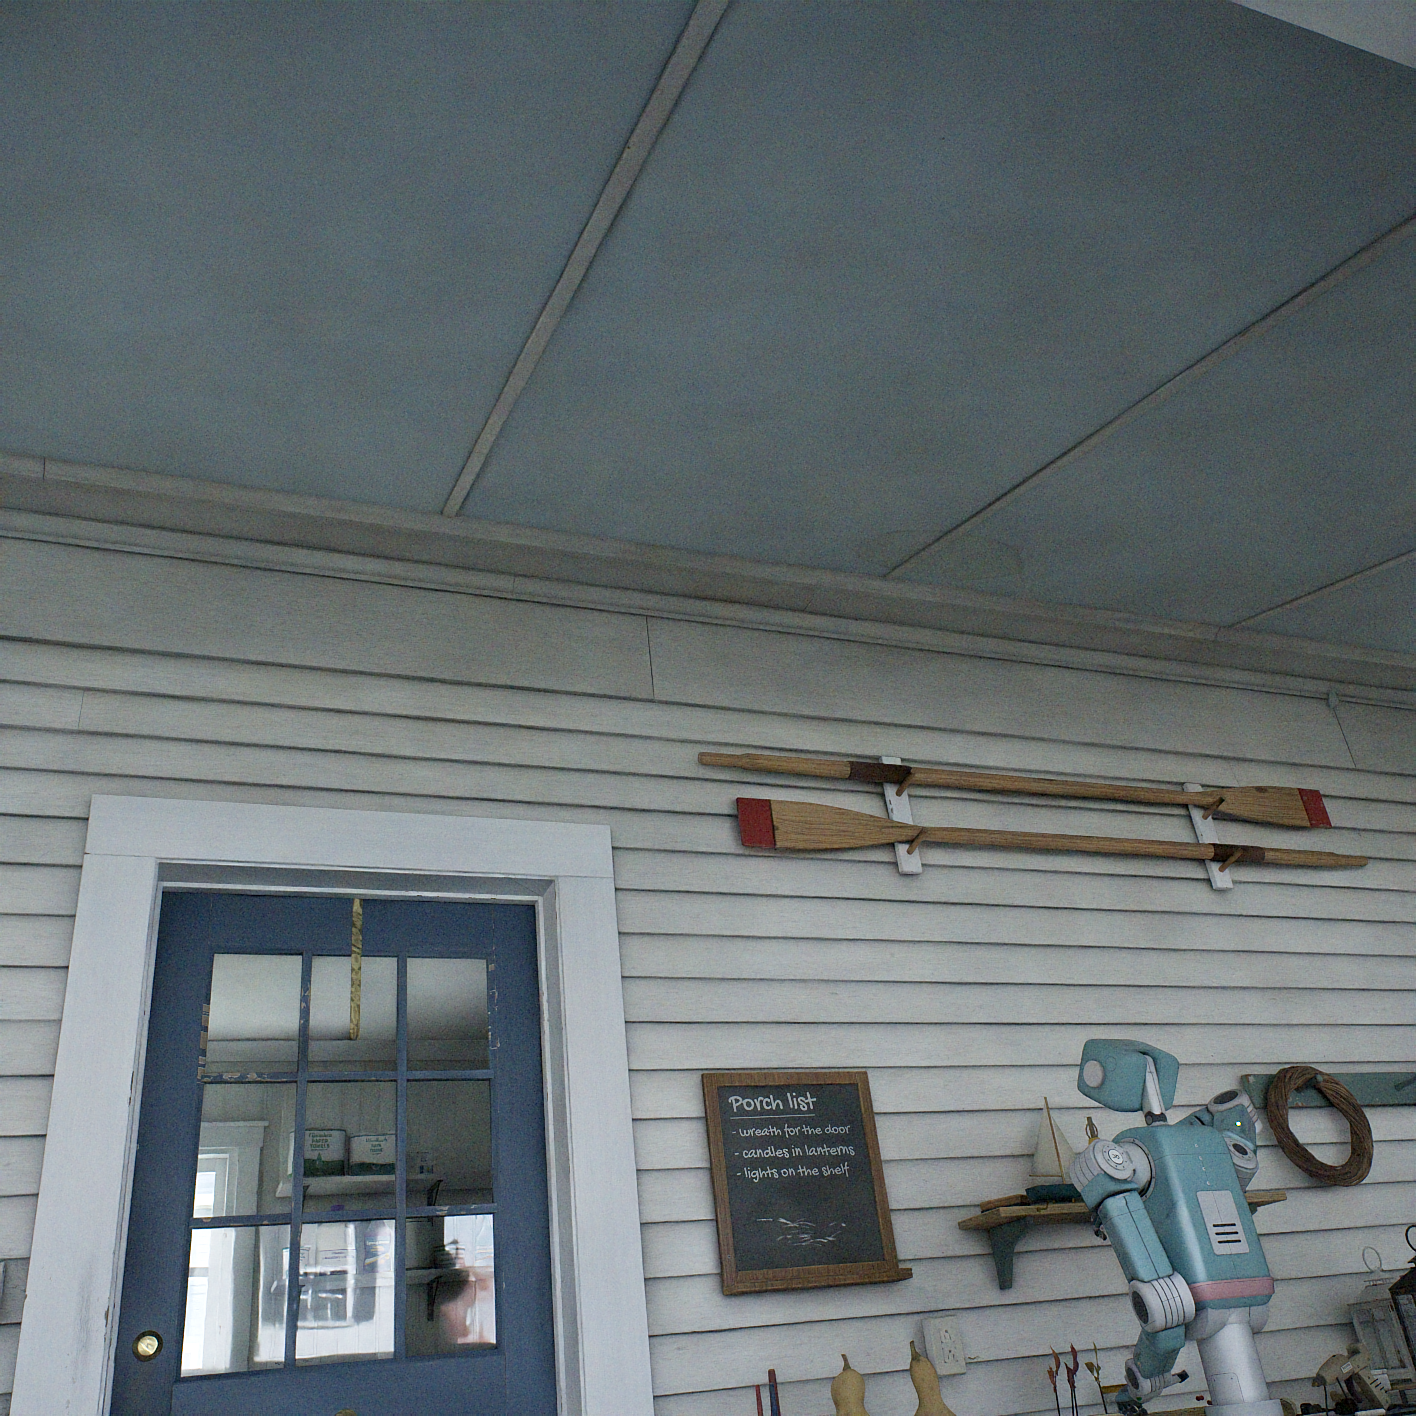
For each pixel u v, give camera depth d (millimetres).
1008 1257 2978
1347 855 4011
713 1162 2868
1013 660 3979
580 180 1989
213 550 3144
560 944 3007
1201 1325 2131
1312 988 3795
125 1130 2489
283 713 3051
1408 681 4498
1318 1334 3250
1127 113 1858
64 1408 2249
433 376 2548
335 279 2231
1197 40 1726
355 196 2019
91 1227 2393
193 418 2703
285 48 1725
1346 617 3987
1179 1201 2194
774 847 3280
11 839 2691
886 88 1806
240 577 3164
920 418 2733
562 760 3251
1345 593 3782
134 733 2886
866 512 3198
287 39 1710
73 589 2993
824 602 3681
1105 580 3664
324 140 1897
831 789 3517
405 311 2327
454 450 2856
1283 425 2778
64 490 2949
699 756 3324
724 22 1690
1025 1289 3016
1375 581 3689
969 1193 3082
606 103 1831
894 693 3747
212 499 3009
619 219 2082
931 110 1849
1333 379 2592
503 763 3188
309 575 3236
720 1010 3079
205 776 2898
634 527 3273
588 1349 2598
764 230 2112
